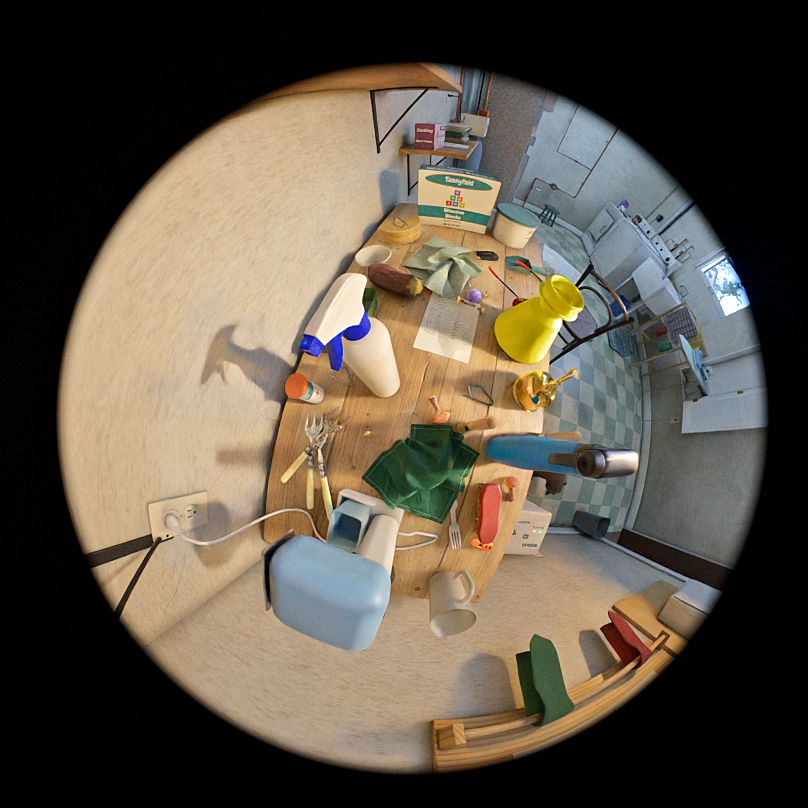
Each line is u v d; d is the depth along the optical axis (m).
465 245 0.420
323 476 0.322
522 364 0.379
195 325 0.130
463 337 0.384
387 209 0.444
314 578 0.107
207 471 0.197
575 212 1.226
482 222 0.384
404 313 0.392
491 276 0.406
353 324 0.142
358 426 0.366
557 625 0.256
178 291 0.085
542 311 0.257
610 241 0.989
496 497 0.310
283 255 0.220
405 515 0.348
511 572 0.585
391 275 0.344
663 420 0.961
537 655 0.141
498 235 0.405
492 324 0.389
